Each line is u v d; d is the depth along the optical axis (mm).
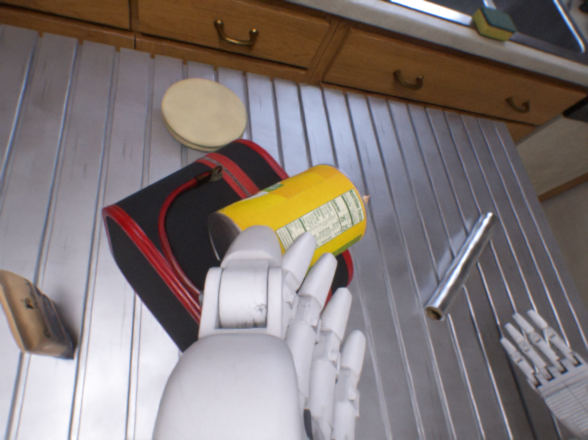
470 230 751
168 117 573
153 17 692
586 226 1717
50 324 327
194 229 285
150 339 454
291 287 149
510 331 547
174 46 759
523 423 601
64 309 434
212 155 340
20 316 284
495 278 719
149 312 466
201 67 673
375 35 803
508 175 883
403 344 582
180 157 577
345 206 256
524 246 793
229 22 720
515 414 602
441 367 589
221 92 632
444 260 690
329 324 167
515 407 608
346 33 800
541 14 1167
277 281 63
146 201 288
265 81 718
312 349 144
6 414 377
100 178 525
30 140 503
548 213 1886
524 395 625
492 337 653
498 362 635
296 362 131
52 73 558
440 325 623
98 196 514
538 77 1009
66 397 400
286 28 748
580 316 763
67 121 547
